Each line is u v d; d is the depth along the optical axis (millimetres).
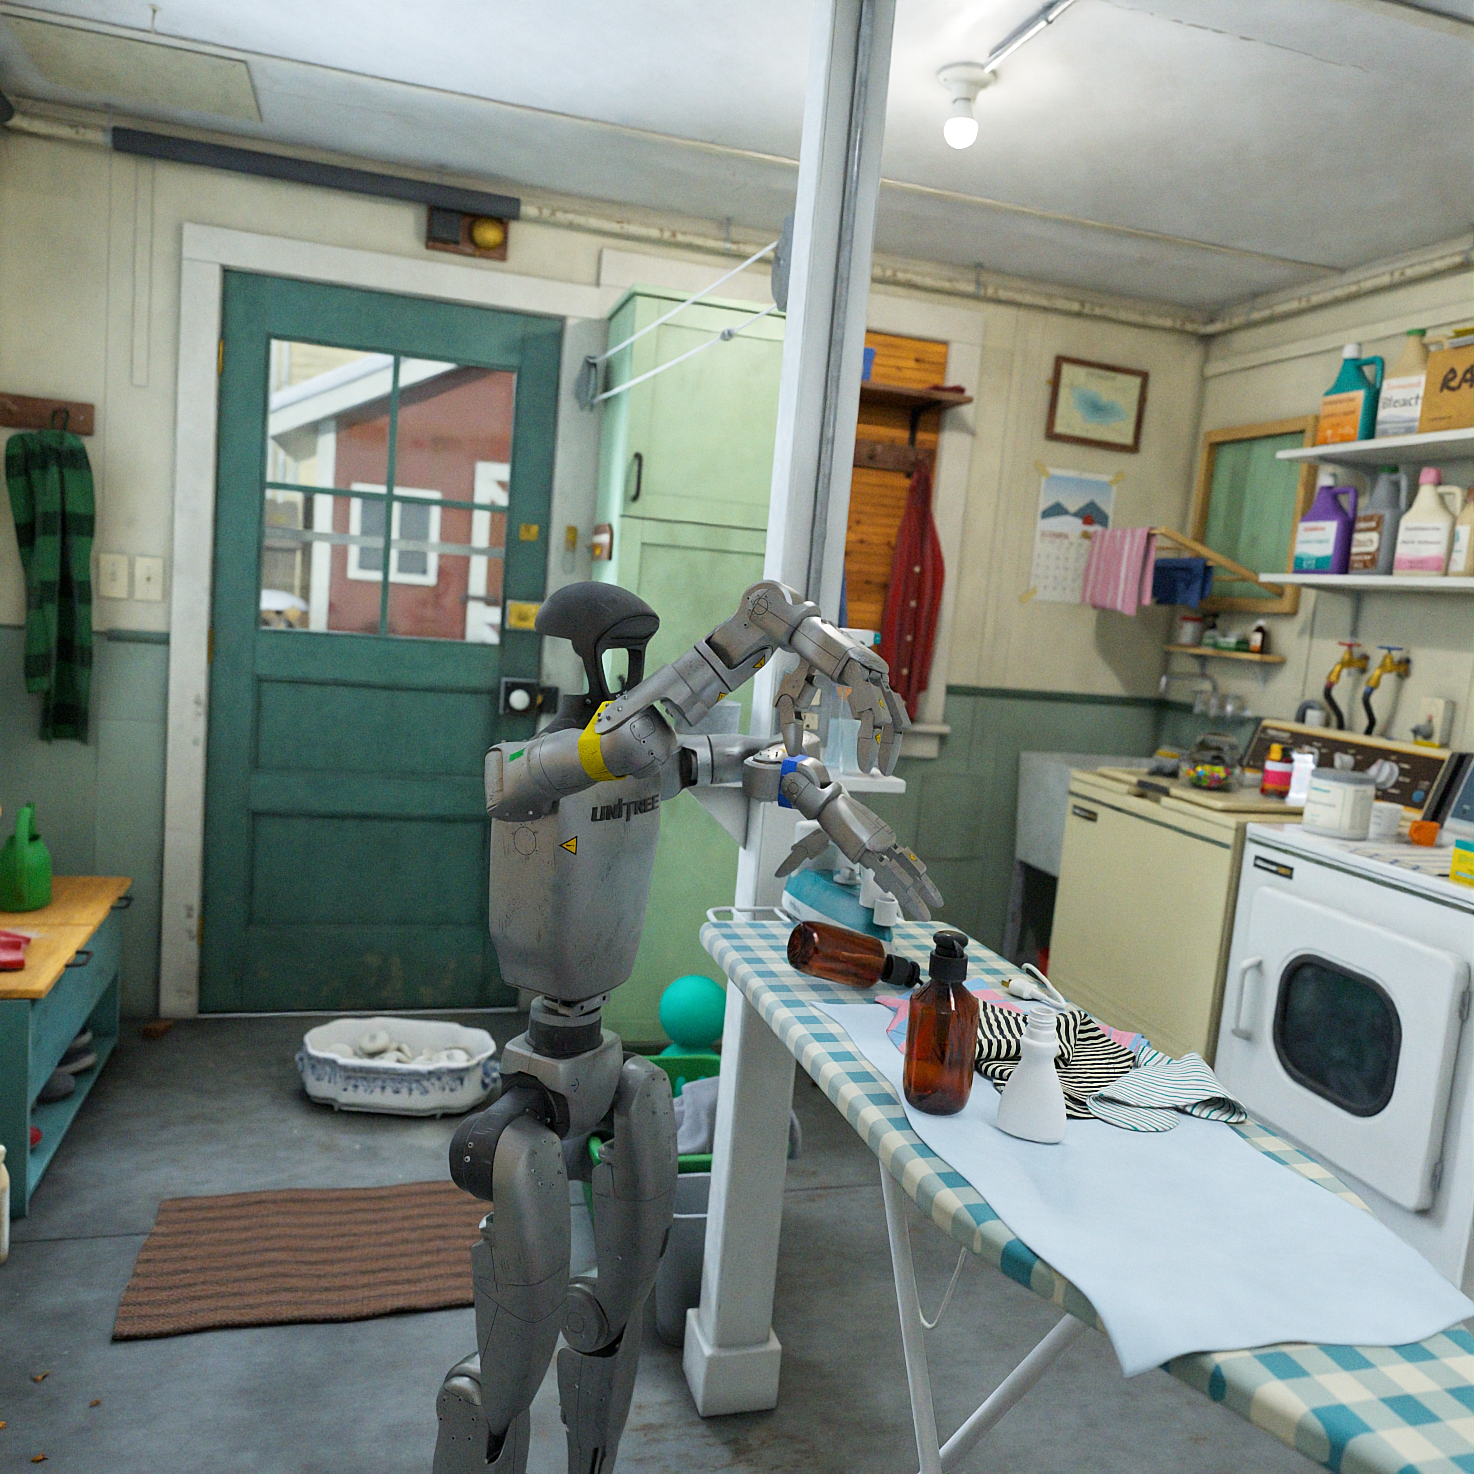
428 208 3291
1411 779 2951
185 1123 2784
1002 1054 1177
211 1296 2144
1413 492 3215
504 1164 1331
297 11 2379
